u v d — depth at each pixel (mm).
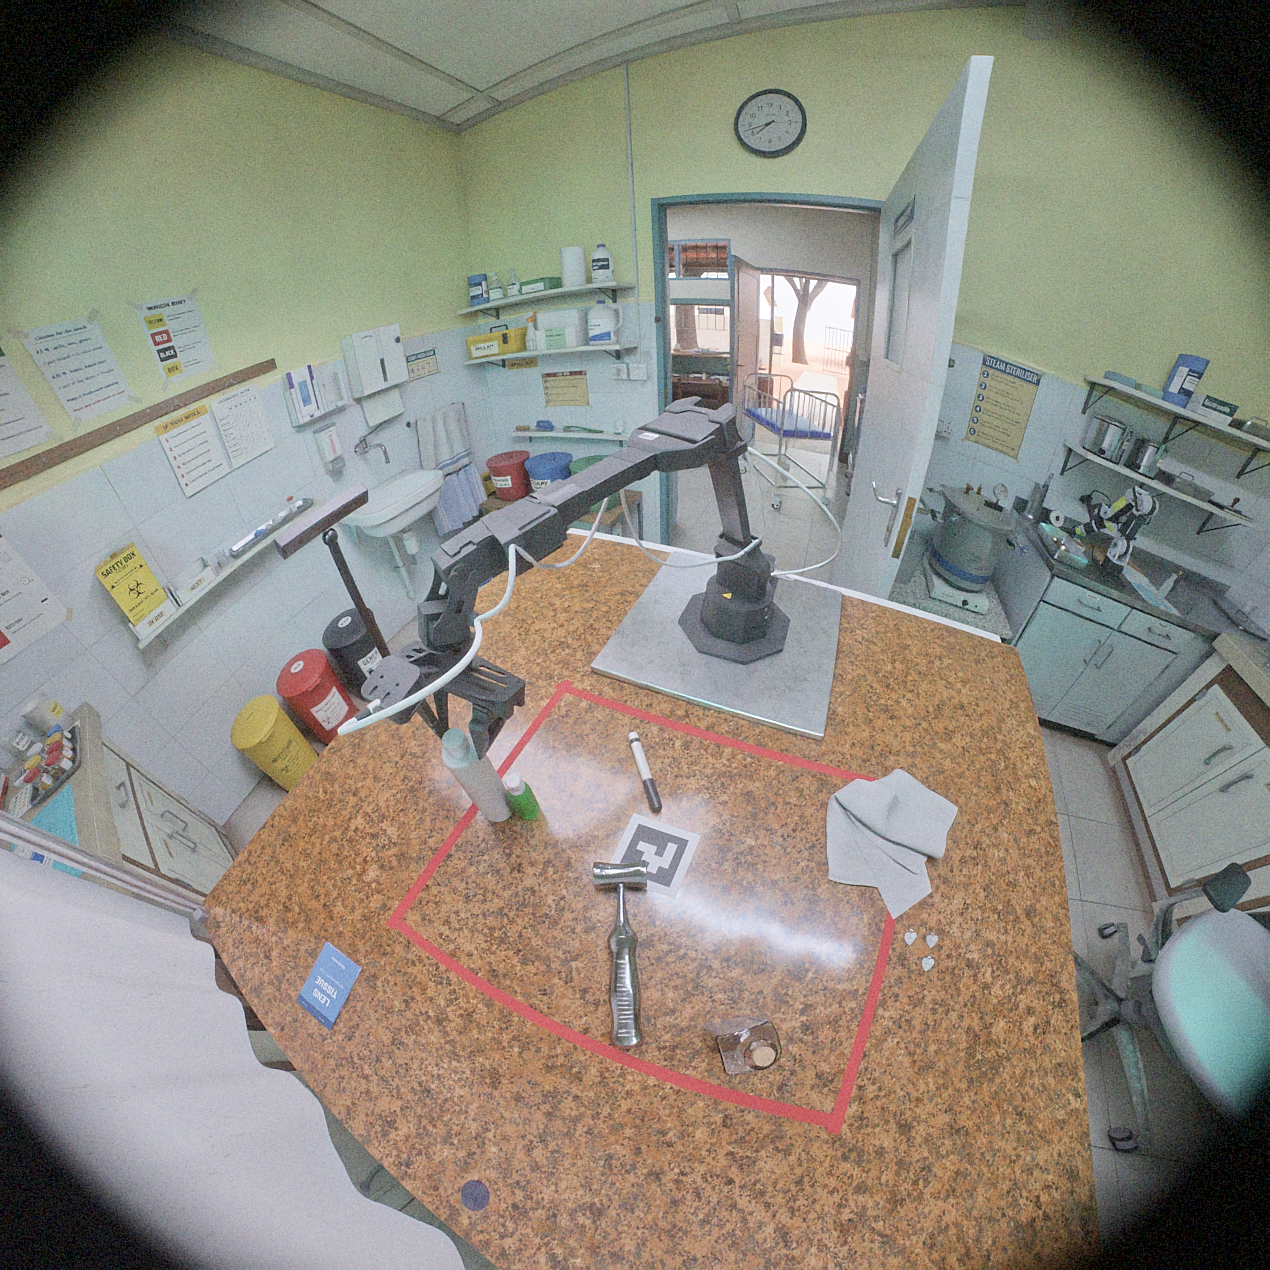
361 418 1570
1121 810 995
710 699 674
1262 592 666
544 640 816
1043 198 582
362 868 465
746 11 508
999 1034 233
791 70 639
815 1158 189
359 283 1213
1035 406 1078
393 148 931
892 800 489
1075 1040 193
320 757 606
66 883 183
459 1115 233
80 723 588
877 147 737
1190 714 766
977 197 699
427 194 1216
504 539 337
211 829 1058
